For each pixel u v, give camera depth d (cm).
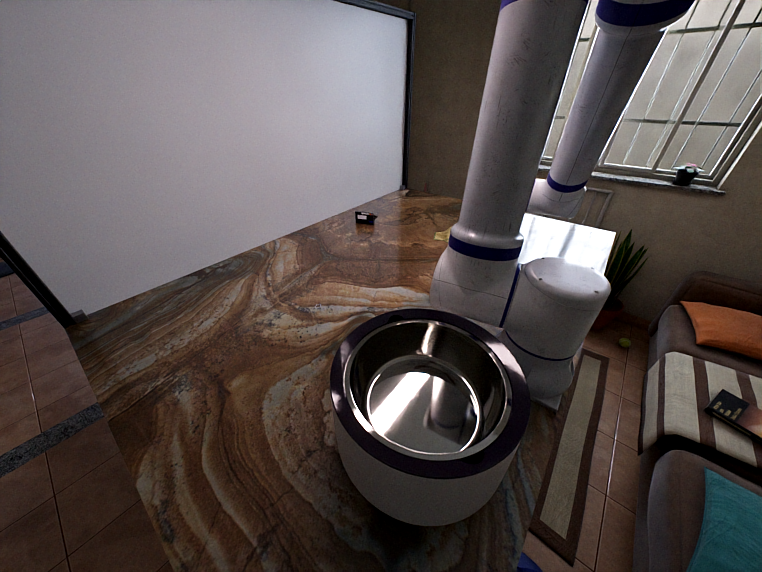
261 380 72.2
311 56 121.2
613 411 160.0
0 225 73.7
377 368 58.7
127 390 70.1
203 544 46.3
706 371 127.7
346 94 141.8
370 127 162.4
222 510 50.0
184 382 71.9
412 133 264.7
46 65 70.5
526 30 43.3
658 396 126.2
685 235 177.7
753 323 141.8
